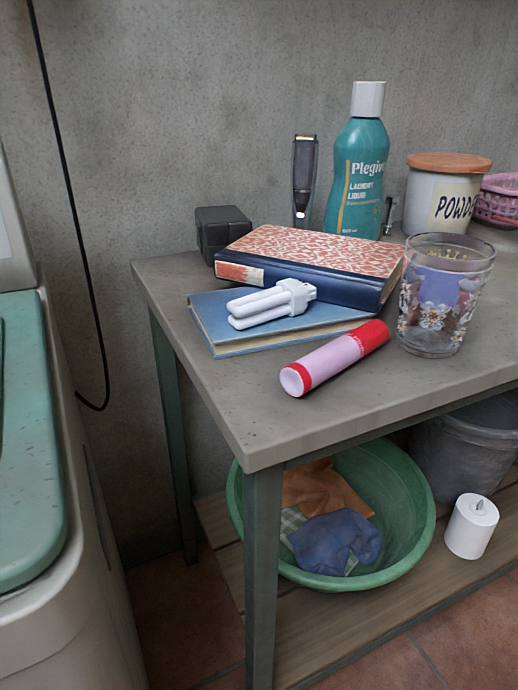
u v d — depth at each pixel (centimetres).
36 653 21.7
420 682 86.7
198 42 59.1
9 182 45.9
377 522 91.1
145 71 58.2
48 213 61.5
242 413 38.1
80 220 63.7
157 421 87.9
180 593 100.9
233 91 64.0
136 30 55.6
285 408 38.7
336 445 41.5
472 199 73.1
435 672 88.3
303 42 64.8
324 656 70.7
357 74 70.6
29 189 59.1
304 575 67.3
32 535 21.3
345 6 64.8
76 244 65.1
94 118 58.3
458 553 85.1
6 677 22.0
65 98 55.9
